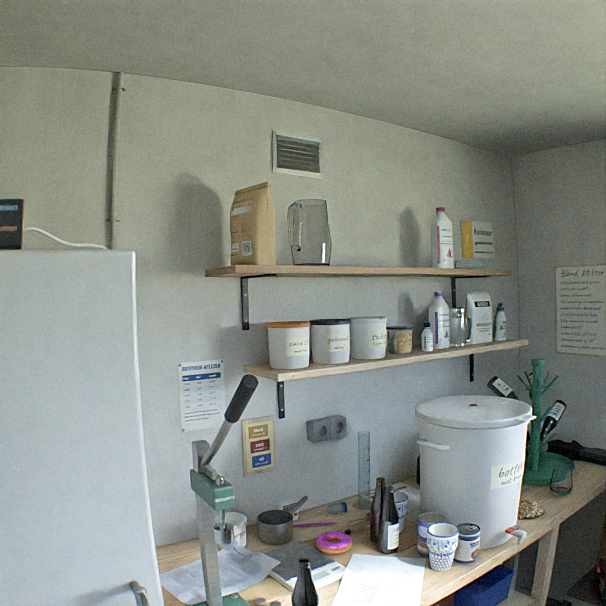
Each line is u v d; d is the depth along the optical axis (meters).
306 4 1.023
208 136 1.475
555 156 2.129
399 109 1.736
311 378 1.679
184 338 1.436
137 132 1.352
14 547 0.625
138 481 0.746
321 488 1.700
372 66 1.373
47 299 0.675
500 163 2.297
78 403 0.699
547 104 1.590
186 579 1.183
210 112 1.477
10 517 0.627
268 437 1.579
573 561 2.019
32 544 0.642
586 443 2.026
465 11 1.024
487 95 1.560
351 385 1.773
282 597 1.115
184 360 1.435
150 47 1.181
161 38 1.139
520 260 2.341
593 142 1.947
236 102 1.526
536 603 1.490
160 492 1.383
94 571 0.695
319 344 1.533
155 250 1.388
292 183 1.642
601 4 0.868
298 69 1.391
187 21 1.067
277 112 1.610
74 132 1.250
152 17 1.026
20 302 0.653
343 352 1.535
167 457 1.399
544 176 2.192
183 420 1.429
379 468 1.848
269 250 1.376
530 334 2.303
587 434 2.025
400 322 1.905
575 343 2.087
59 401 0.682
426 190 1.995
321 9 1.047
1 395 0.633
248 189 1.420
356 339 1.623
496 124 1.858
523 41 1.143
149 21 1.043
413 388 1.944
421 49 1.250
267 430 1.576
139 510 0.744
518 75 1.371
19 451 0.644
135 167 1.352
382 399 1.854
